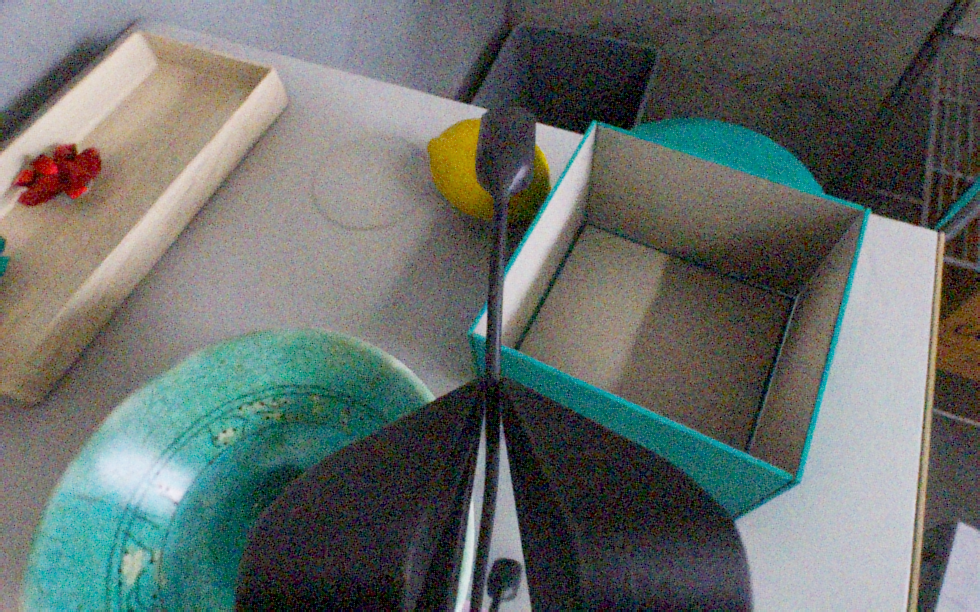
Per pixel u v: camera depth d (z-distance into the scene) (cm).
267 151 39.1
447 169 31.0
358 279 33.6
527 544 10.8
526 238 25.0
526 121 14.7
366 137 39.2
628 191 30.8
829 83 107.2
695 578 6.6
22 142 36.8
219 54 39.9
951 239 61.2
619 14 113.2
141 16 48.1
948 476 110.8
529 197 31.8
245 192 37.3
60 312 30.0
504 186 13.8
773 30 103.6
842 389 28.8
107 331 32.7
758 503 22.7
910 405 28.2
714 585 6.6
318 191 37.0
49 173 36.5
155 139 39.7
